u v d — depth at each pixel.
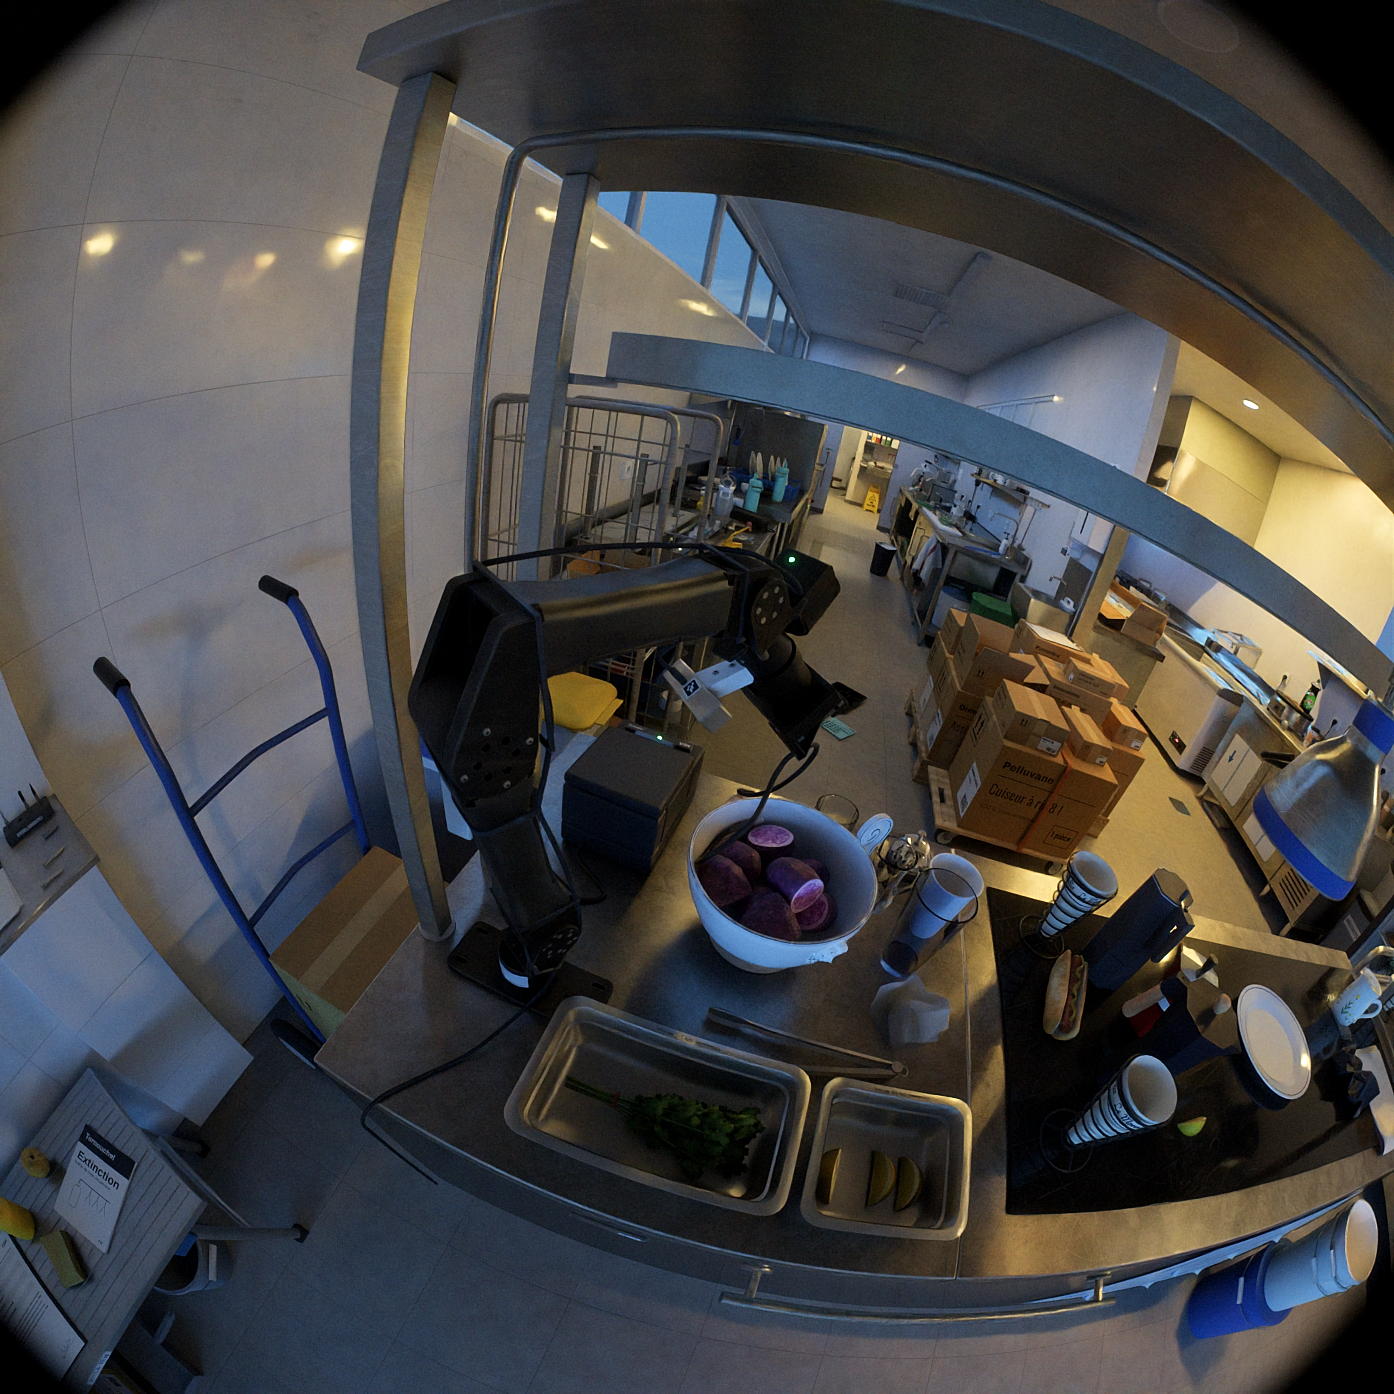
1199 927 0.744
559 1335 0.647
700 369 0.553
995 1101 0.489
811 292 4.763
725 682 0.530
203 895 0.845
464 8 0.105
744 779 2.427
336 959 0.831
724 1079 0.491
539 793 0.392
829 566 0.500
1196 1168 0.339
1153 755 3.452
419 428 1.127
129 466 0.496
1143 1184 0.347
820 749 2.727
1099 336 2.545
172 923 0.759
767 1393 0.549
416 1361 0.503
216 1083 0.810
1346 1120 0.268
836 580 0.519
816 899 0.611
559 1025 0.477
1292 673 2.535
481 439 0.418
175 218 0.337
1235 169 0.068
